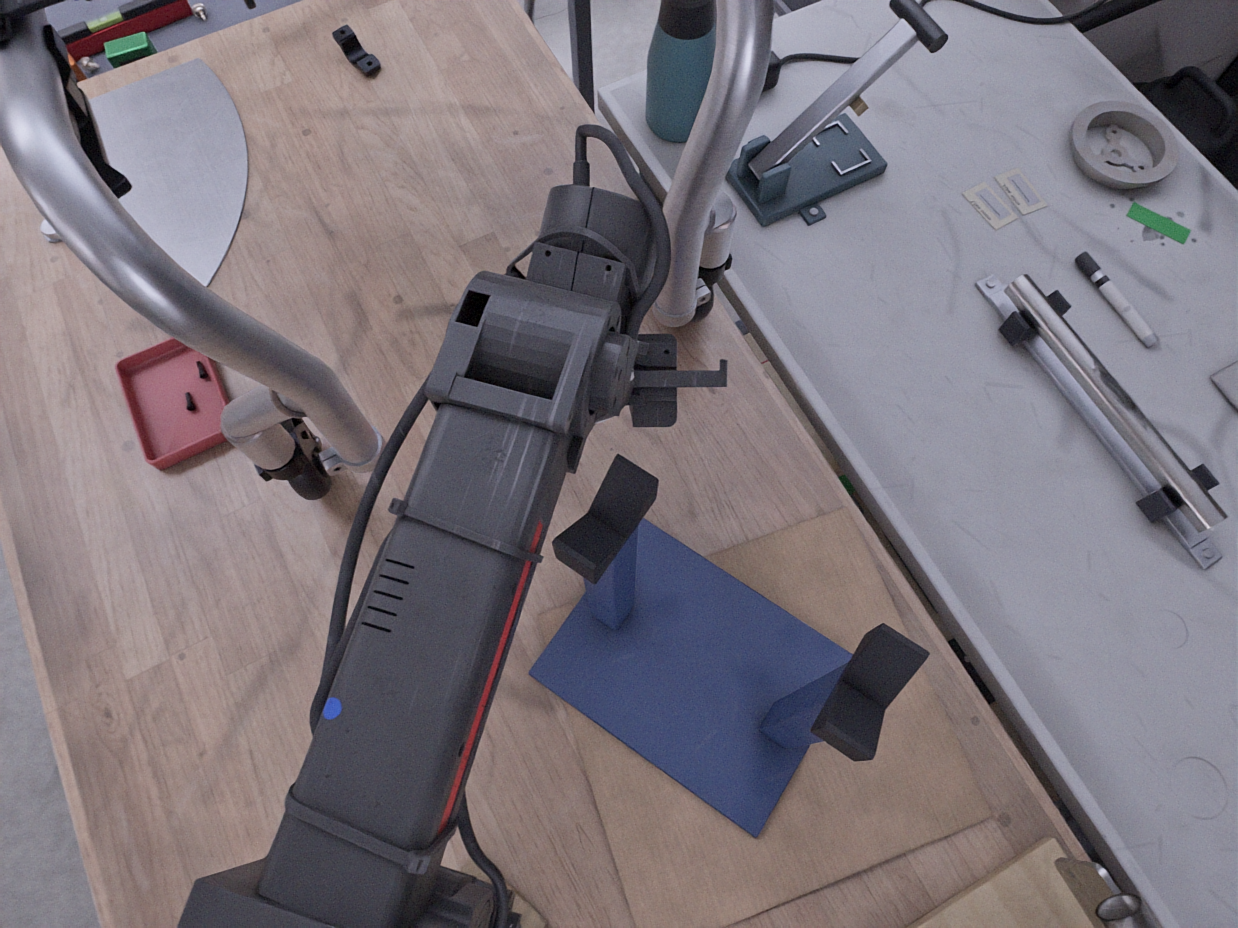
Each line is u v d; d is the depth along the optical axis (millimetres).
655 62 883
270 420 564
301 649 752
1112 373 859
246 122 984
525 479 314
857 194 945
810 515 800
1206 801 703
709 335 875
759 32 450
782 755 706
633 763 711
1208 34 1789
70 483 812
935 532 794
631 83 1007
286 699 735
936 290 896
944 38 800
